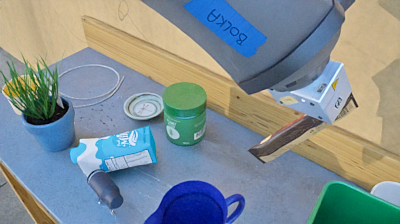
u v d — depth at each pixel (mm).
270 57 236
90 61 907
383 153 544
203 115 642
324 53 260
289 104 455
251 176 619
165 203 445
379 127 543
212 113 756
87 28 913
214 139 691
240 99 683
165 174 616
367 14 458
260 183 608
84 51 947
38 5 1078
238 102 692
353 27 481
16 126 698
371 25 463
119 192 528
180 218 516
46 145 625
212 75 705
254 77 256
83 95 790
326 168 639
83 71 868
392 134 534
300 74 272
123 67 890
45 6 1049
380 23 453
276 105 633
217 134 703
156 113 732
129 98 751
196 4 200
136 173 615
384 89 502
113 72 870
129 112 728
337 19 230
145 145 572
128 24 820
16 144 658
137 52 824
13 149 647
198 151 663
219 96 720
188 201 502
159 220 424
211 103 751
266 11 207
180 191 466
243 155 659
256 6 203
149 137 586
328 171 636
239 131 713
